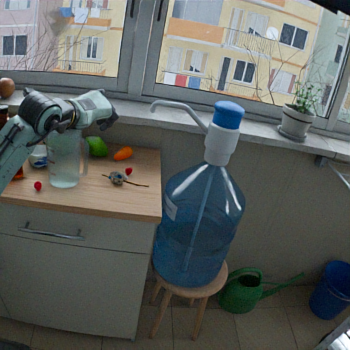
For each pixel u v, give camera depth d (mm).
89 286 926
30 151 516
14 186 745
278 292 1586
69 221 767
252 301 1372
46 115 485
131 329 1096
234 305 1387
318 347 766
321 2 704
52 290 940
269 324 1383
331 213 1326
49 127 506
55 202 725
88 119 620
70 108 557
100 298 966
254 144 1104
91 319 1049
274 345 1269
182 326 1319
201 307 1124
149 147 1093
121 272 888
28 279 907
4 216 751
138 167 950
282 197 1252
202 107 1088
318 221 1349
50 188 771
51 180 803
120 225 781
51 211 746
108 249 835
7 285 932
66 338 1140
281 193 1240
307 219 1336
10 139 457
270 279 1579
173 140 1082
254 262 1482
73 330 1105
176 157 1121
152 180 898
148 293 1459
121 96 1050
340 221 1363
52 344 1094
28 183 770
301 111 948
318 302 1421
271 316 1430
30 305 1001
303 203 1279
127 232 795
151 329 1201
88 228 783
